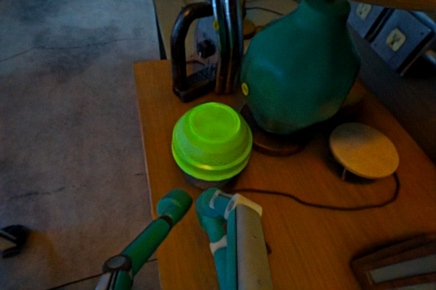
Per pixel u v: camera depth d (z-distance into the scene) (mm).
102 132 1566
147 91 565
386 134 561
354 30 660
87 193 1344
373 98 623
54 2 2270
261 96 386
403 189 487
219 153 330
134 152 1509
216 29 459
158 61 624
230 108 361
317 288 378
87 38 2051
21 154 1434
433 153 526
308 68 339
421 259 279
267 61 356
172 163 469
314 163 500
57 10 2211
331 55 337
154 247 162
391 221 449
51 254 1173
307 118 381
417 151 543
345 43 343
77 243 1207
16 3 2197
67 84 1757
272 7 1021
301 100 360
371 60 625
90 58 1926
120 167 1445
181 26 425
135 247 150
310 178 480
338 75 347
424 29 465
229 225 116
